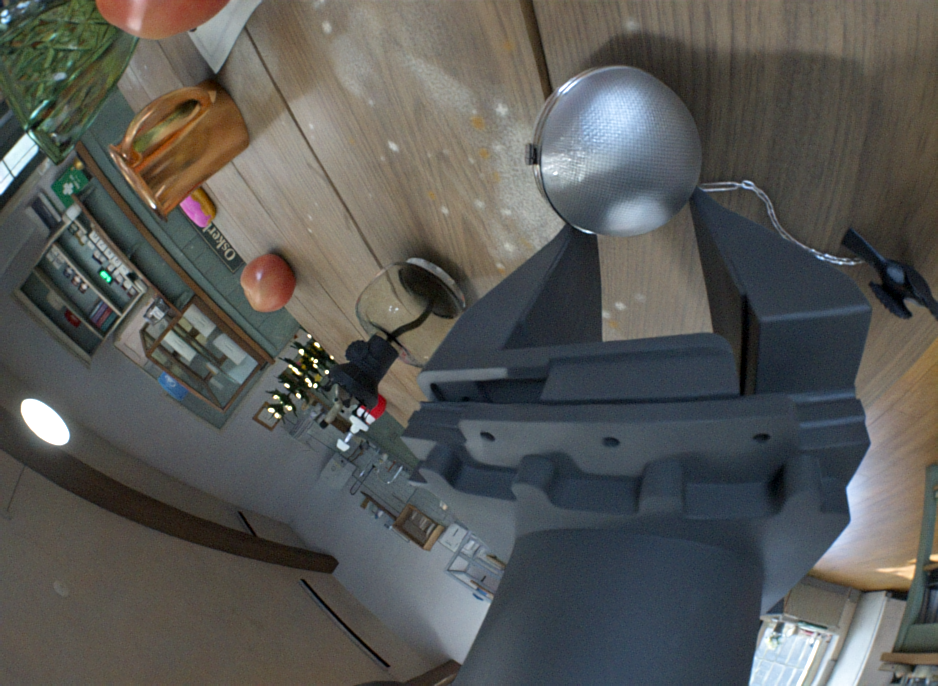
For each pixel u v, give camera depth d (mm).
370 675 2354
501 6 89
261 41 146
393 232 244
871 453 917
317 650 2287
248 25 138
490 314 80
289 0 115
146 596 1369
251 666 1539
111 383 2519
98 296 2176
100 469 2049
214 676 1197
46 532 942
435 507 4617
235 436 3979
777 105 66
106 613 934
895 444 787
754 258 53
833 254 84
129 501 1920
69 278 1913
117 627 921
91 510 1542
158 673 878
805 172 74
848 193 67
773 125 72
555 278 87
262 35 141
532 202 156
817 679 1552
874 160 54
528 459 54
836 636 1774
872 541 1264
